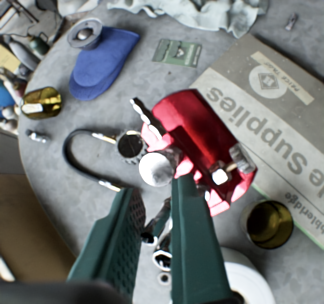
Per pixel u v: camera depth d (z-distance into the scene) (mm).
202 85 412
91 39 432
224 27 440
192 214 70
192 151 149
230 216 380
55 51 551
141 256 392
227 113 391
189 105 173
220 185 151
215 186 144
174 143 142
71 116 486
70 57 532
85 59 479
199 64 457
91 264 60
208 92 407
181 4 459
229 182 167
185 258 53
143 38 501
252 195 381
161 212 100
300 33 433
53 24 1667
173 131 144
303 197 336
